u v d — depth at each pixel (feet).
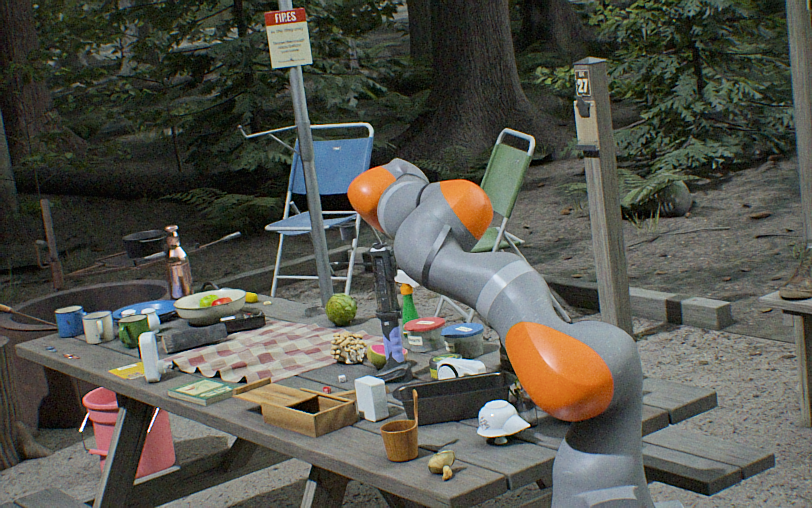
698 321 21.628
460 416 11.021
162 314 15.336
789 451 16.363
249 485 17.584
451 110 36.731
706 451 12.639
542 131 36.304
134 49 32.294
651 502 9.272
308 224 26.631
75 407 20.727
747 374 19.229
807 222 17.885
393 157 36.757
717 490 12.035
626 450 9.117
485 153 36.059
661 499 15.536
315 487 11.266
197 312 14.819
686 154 30.234
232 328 14.526
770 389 18.529
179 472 14.379
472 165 34.165
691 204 29.162
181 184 35.447
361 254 28.376
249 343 14.070
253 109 32.193
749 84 30.218
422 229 9.651
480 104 36.635
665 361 20.235
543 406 8.958
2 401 19.441
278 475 17.793
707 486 11.972
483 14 36.471
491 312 9.368
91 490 18.140
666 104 31.387
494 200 23.238
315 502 11.274
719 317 21.359
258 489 17.410
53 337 15.390
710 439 12.908
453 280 9.507
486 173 23.486
